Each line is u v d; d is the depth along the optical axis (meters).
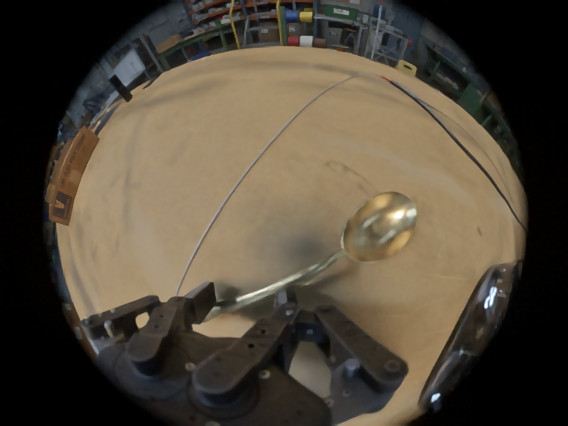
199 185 0.157
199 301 0.089
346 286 0.121
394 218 0.126
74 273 0.140
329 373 0.097
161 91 0.264
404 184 0.141
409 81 0.208
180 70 0.301
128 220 0.156
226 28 0.987
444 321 0.092
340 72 0.206
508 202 0.101
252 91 0.199
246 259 0.133
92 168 0.228
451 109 0.184
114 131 0.257
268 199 0.146
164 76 0.317
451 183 0.136
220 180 0.156
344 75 0.204
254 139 0.168
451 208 0.128
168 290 0.128
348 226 0.120
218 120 0.185
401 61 0.785
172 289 0.128
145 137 0.202
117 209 0.164
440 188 0.136
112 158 0.210
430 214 0.130
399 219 0.123
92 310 0.115
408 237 0.108
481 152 0.148
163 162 0.175
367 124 0.166
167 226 0.148
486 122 0.617
